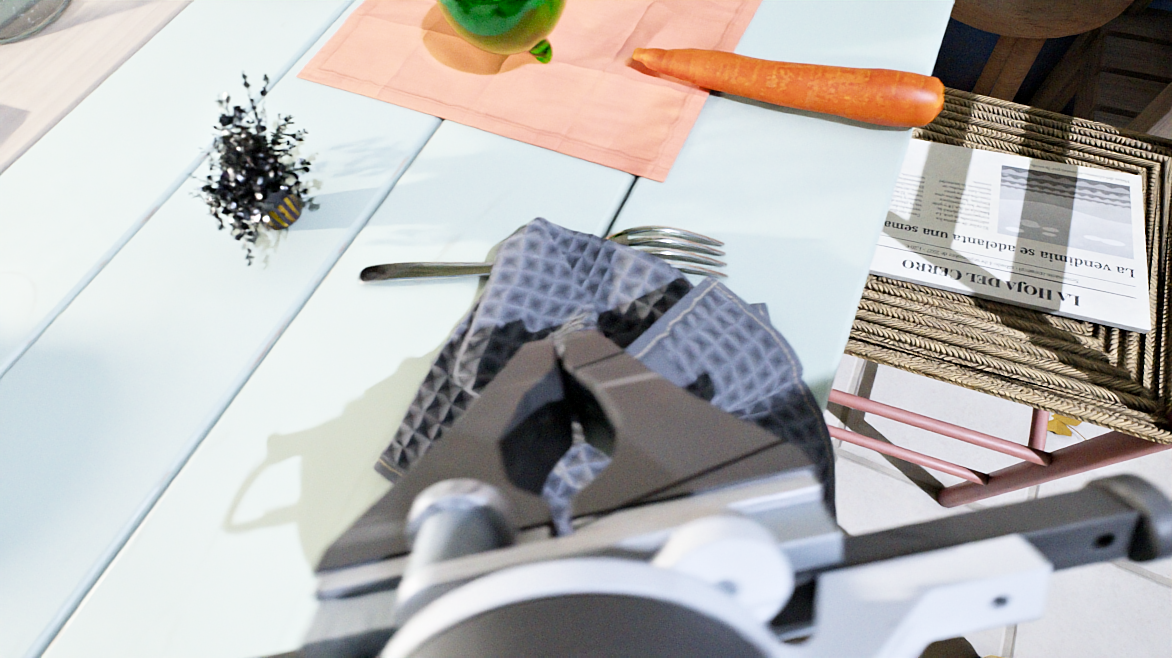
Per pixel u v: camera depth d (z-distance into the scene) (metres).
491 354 0.241
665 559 0.068
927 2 0.347
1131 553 0.083
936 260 0.592
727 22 0.356
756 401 0.226
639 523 0.072
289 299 0.298
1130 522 0.080
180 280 0.311
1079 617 0.812
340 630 0.084
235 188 0.275
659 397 0.120
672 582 0.064
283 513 0.247
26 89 0.404
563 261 0.257
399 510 0.103
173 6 0.432
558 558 0.070
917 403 0.971
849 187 0.292
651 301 0.251
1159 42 0.917
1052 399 0.526
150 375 0.286
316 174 0.336
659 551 0.069
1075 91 1.077
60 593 0.242
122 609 0.236
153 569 0.242
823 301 0.265
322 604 0.090
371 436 0.259
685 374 0.193
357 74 0.371
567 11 0.377
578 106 0.336
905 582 0.077
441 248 0.302
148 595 0.237
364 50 0.381
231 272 0.310
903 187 0.637
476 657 0.055
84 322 0.305
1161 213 0.604
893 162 0.296
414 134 0.343
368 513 0.105
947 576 0.077
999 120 0.678
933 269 0.587
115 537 0.250
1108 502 0.082
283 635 0.225
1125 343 0.544
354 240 0.312
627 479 0.098
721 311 0.219
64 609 0.239
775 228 0.285
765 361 0.218
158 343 0.294
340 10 0.409
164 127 0.370
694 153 0.313
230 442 0.265
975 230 0.603
